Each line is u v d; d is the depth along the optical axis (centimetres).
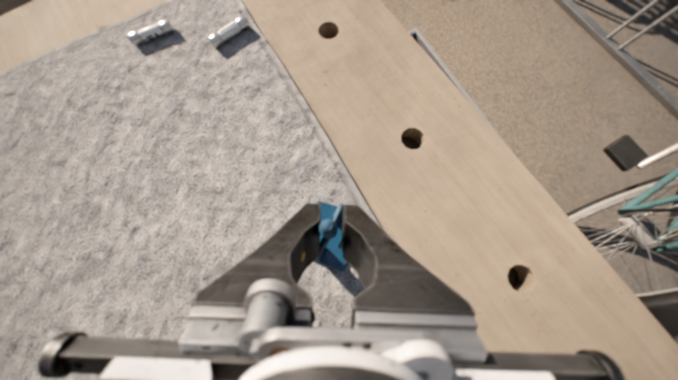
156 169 21.0
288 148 21.1
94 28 25.1
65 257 19.5
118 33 24.3
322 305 18.2
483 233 19.5
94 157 21.3
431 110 22.0
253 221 19.7
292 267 12.1
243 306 8.9
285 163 20.8
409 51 23.5
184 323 18.2
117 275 19.1
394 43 23.7
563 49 115.1
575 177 101.3
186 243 19.5
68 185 20.8
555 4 120.9
